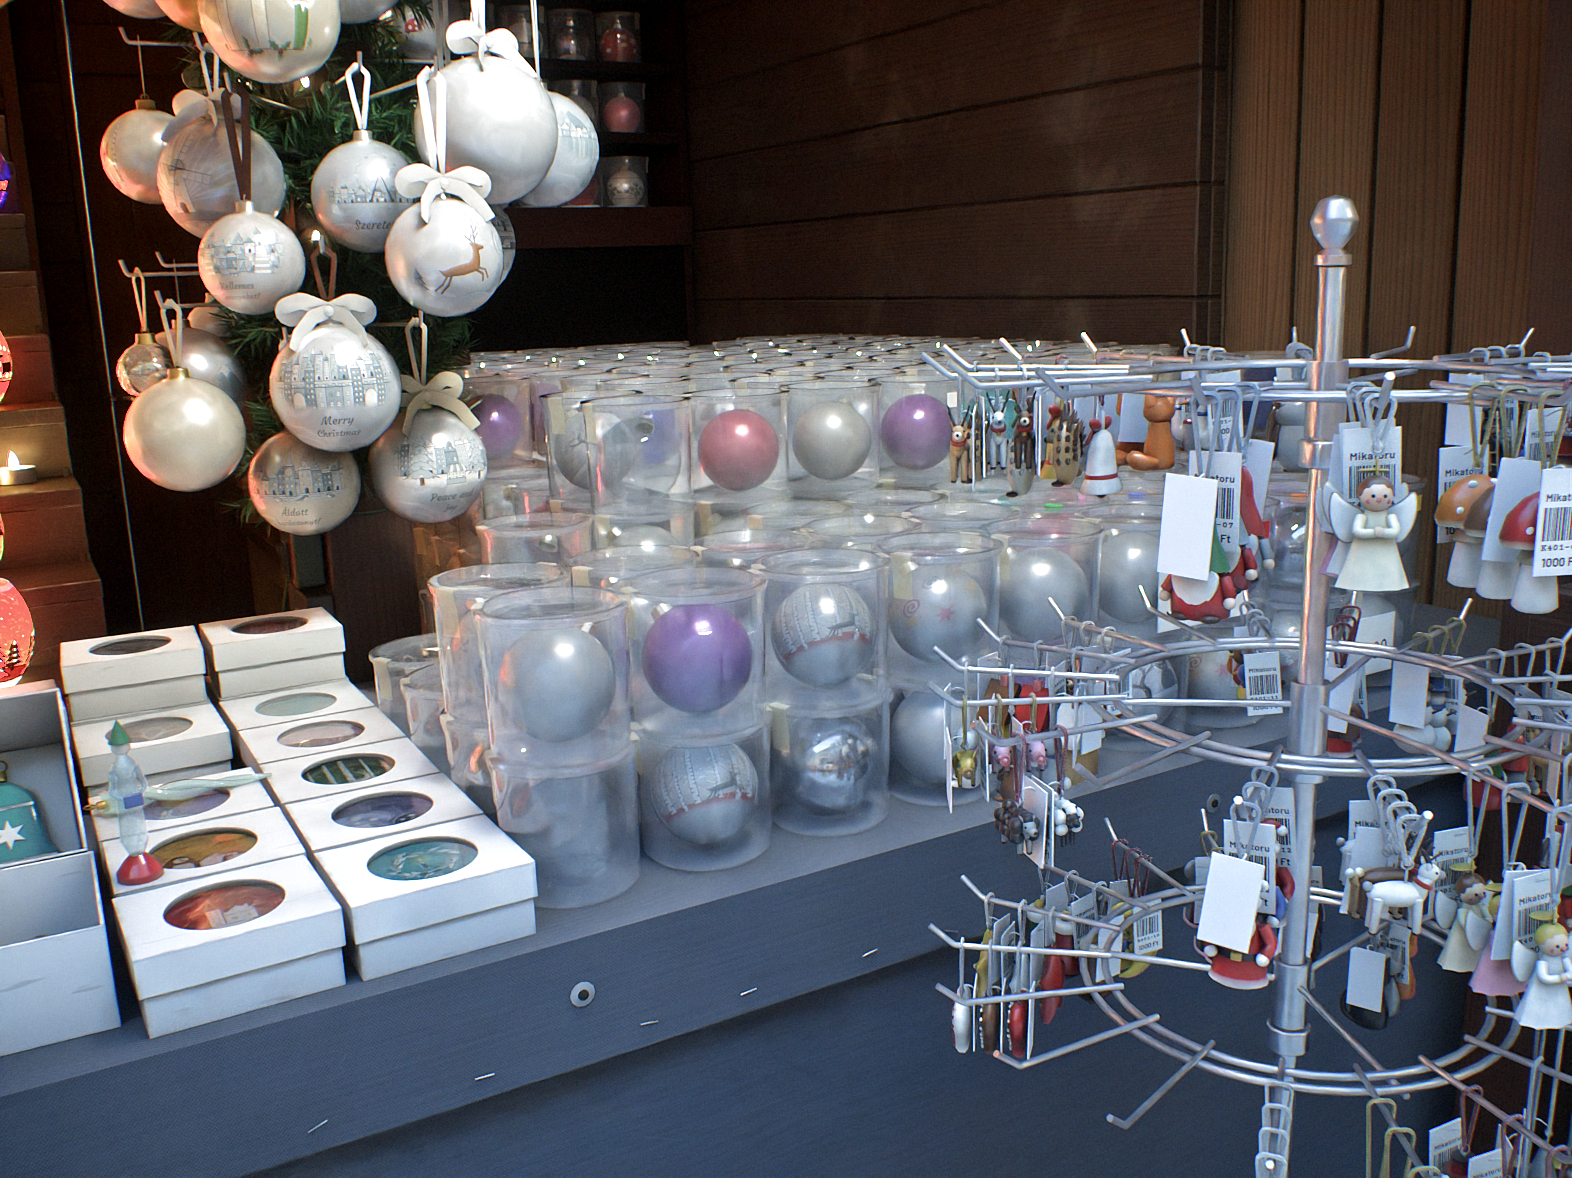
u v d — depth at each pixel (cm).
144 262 323.7
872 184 220.2
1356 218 58.8
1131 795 97.5
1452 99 138.6
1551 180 102.3
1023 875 93.4
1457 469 50.6
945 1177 96.7
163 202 109.5
